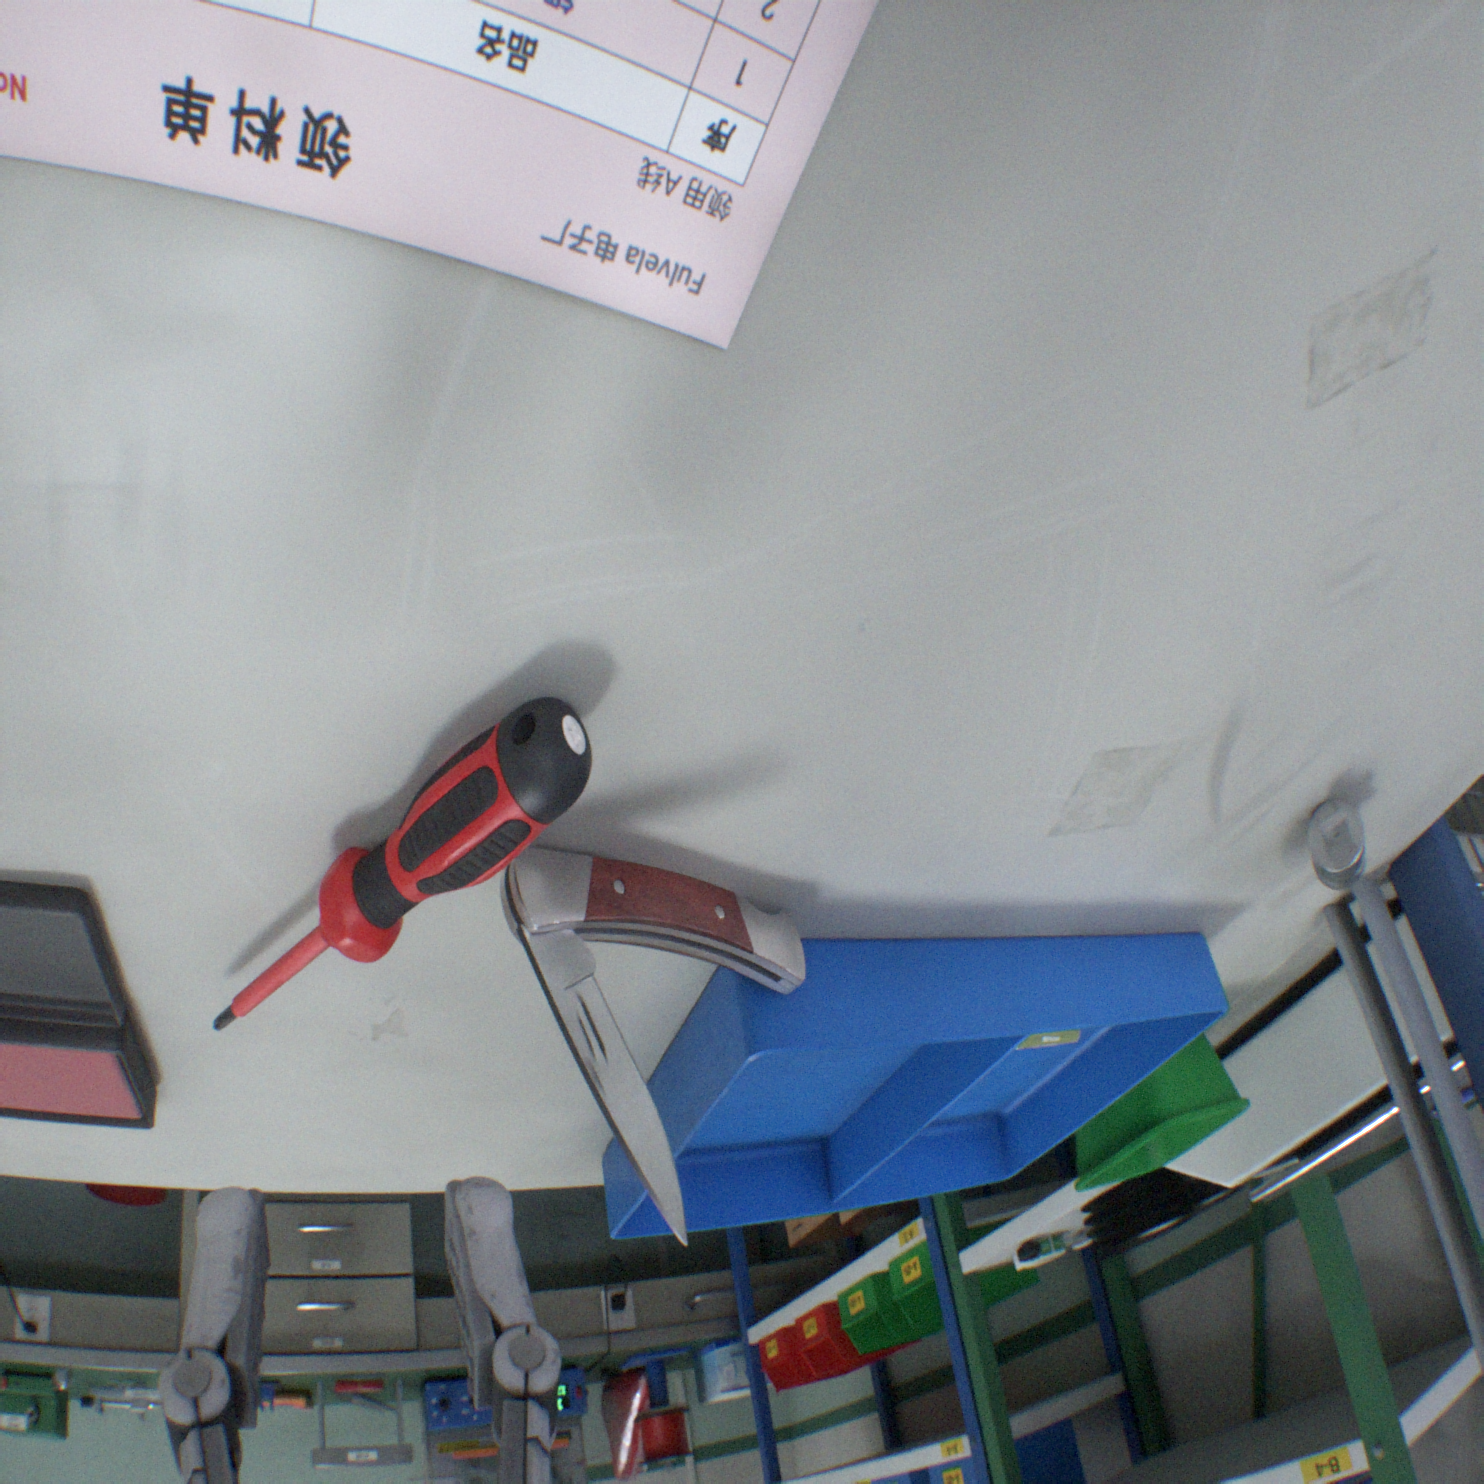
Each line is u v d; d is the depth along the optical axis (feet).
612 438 0.606
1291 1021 1.941
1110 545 0.776
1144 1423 4.613
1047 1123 1.861
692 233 0.510
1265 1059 2.001
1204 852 1.287
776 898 1.093
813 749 0.900
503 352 0.543
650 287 0.529
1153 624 0.869
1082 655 0.881
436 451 0.581
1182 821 1.195
